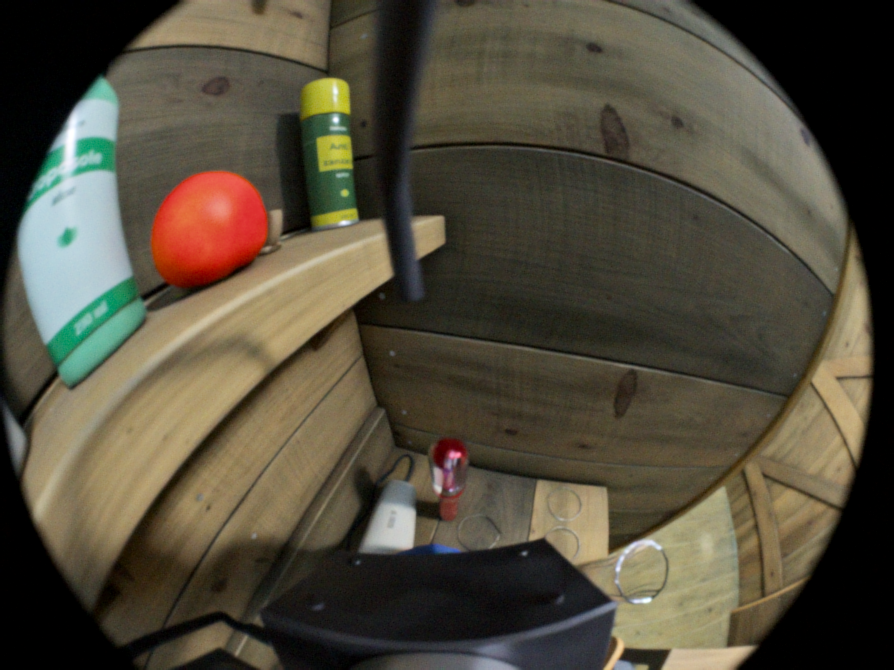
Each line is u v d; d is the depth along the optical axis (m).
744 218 0.090
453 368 0.324
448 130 0.165
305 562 0.222
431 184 0.202
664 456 0.287
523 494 0.384
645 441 0.285
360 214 0.240
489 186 0.188
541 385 0.294
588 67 0.084
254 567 0.162
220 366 0.051
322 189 0.162
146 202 0.061
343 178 0.166
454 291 0.262
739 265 0.115
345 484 0.316
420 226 0.162
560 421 0.318
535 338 0.262
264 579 0.170
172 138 0.054
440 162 0.187
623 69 0.069
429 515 0.364
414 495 0.361
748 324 0.135
